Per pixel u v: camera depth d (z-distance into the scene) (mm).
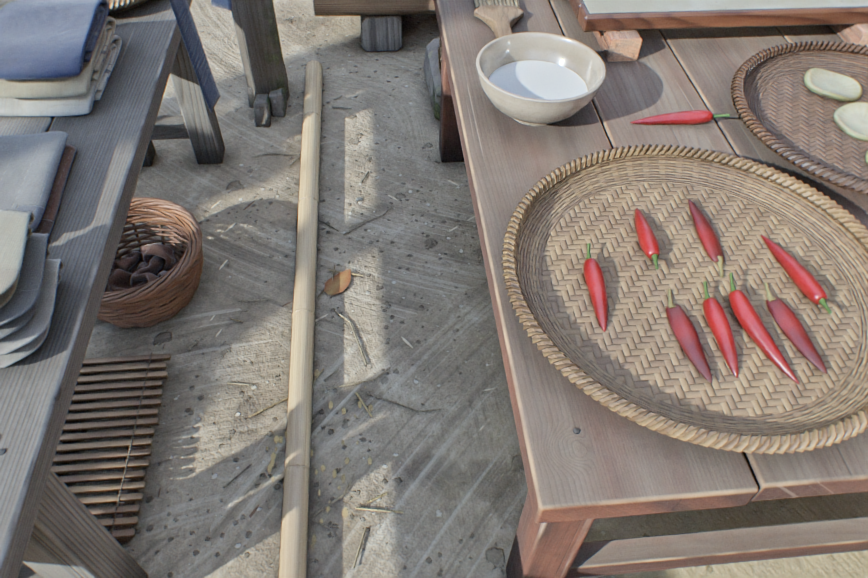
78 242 739
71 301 684
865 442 575
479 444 1030
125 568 816
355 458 1010
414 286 1239
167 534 929
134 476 948
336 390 1088
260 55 1490
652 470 554
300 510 922
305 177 1377
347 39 1817
